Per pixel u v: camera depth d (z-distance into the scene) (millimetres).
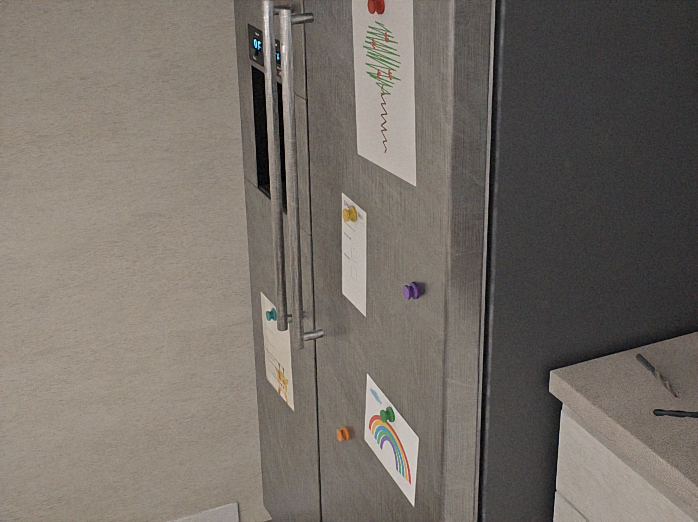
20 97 2275
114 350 2574
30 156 2328
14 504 2611
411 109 1672
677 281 1880
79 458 2639
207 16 2377
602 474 1746
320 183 2068
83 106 2336
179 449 2748
